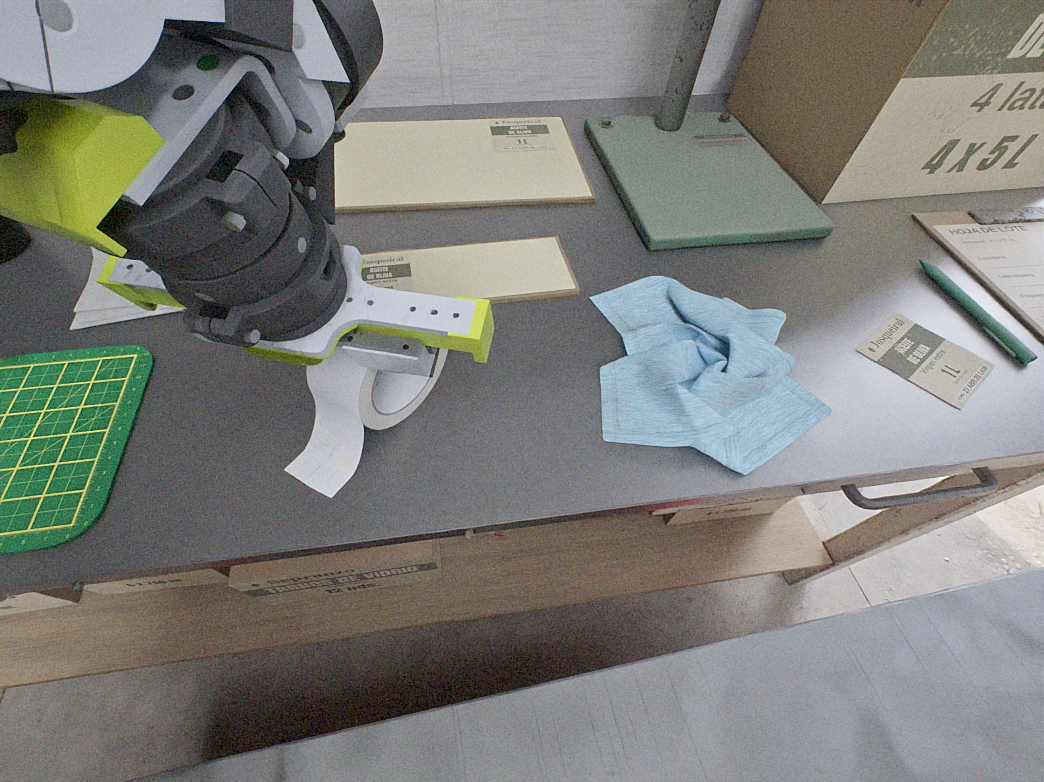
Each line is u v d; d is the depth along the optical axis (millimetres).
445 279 461
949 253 512
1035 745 291
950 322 449
